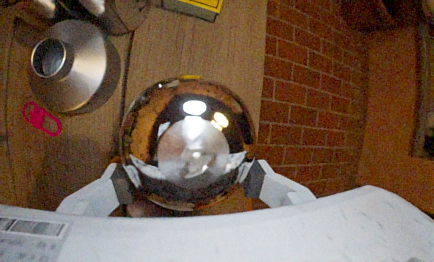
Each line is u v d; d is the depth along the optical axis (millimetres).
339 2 1119
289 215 53
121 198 80
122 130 64
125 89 163
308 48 1075
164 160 59
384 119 1182
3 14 94
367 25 1028
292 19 1010
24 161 125
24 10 68
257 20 178
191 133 59
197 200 71
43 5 75
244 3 171
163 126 62
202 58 168
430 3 502
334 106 1207
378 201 56
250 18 176
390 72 1102
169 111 62
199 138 60
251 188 93
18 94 115
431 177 761
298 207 57
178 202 69
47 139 132
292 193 74
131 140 61
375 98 1269
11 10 63
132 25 130
